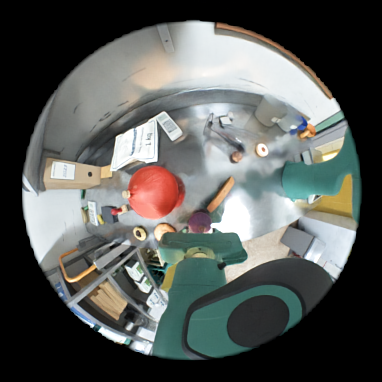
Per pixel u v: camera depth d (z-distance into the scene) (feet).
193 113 0.933
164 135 0.976
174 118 0.961
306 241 1.537
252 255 3.479
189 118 0.940
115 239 1.100
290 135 0.762
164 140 0.976
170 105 0.873
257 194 0.870
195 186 0.943
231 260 0.418
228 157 0.901
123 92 0.467
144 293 1.414
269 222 0.849
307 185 0.447
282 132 0.786
